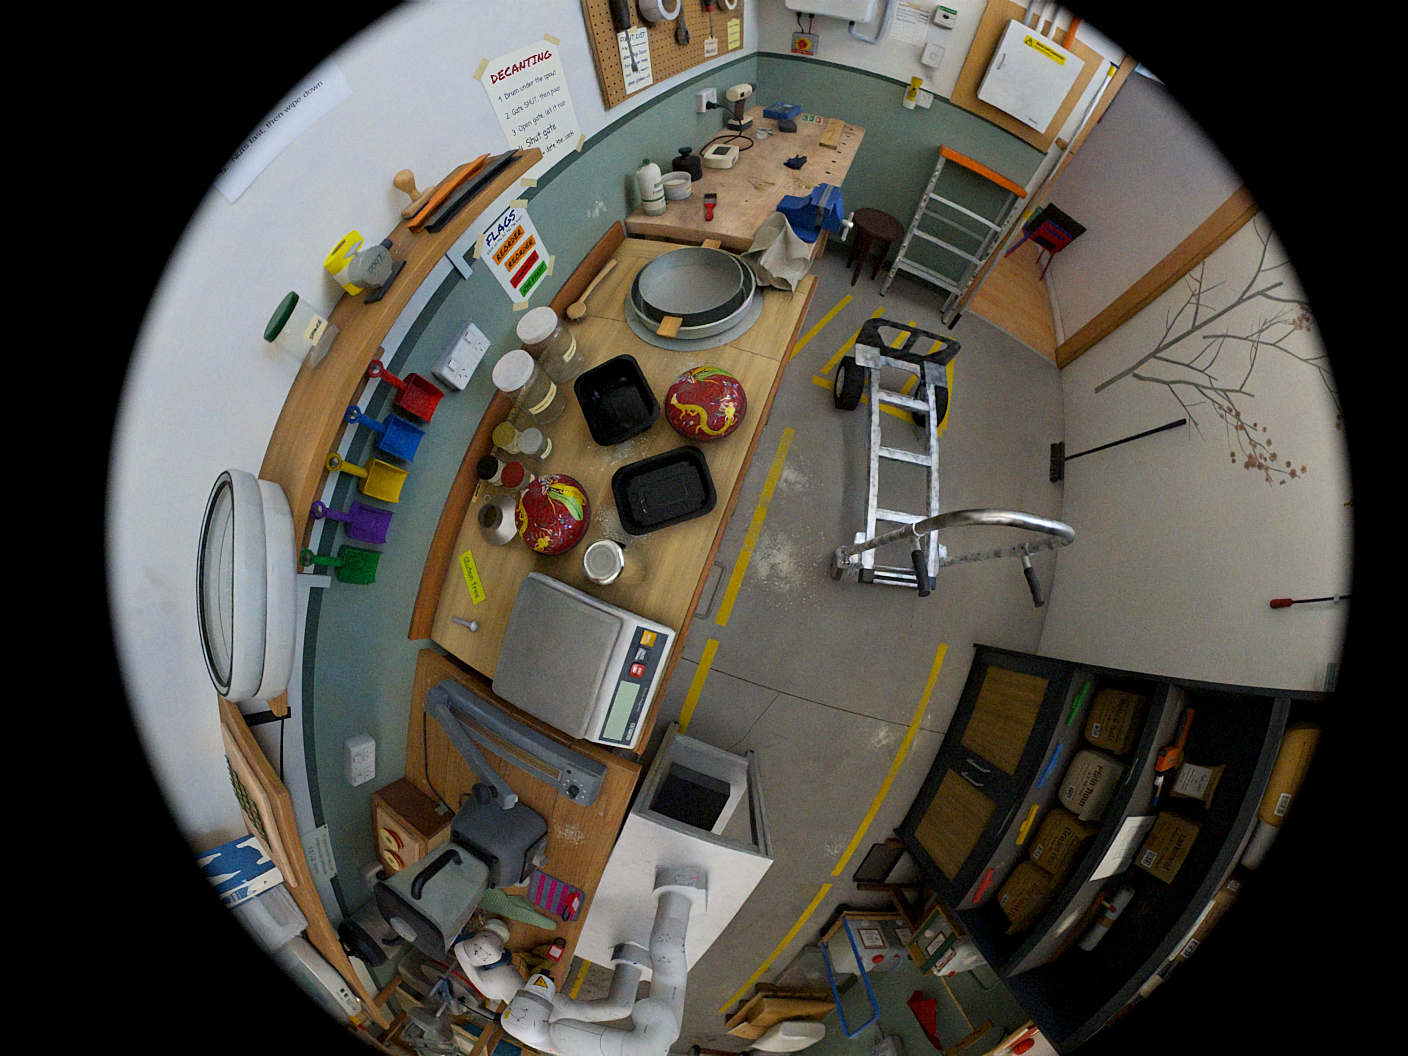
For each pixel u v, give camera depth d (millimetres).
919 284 1777
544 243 587
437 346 475
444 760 610
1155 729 434
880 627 1513
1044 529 572
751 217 785
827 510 1585
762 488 1599
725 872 707
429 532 624
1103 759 660
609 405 741
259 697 141
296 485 207
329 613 386
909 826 1269
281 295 152
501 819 513
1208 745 338
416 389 443
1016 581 1534
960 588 1533
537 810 600
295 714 291
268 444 217
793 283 722
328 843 283
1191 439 691
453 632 674
